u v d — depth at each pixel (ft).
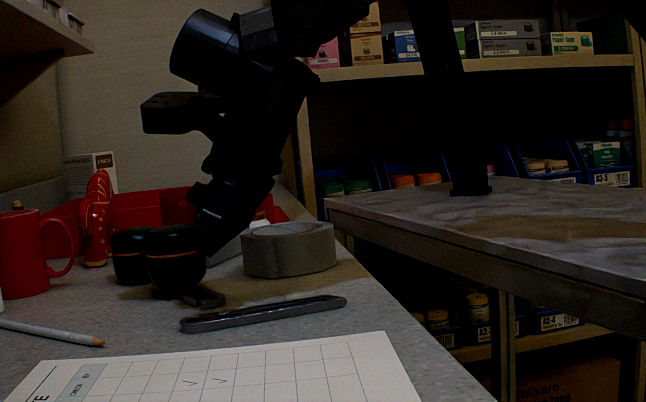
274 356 1.577
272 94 1.759
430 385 1.314
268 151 1.864
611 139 5.544
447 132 3.534
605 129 6.728
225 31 1.759
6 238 2.352
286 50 1.860
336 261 2.576
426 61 3.489
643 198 2.906
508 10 6.441
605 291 1.766
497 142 6.246
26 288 2.400
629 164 5.291
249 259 2.476
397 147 6.431
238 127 1.828
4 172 4.225
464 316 5.286
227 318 1.842
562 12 6.355
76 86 5.945
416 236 2.941
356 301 2.007
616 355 6.209
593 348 5.934
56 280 2.690
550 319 5.248
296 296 2.132
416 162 5.947
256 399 1.323
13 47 3.486
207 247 2.084
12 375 1.526
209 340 1.746
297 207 4.425
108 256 3.129
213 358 1.595
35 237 2.446
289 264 2.409
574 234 2.278
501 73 5.344
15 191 4.047
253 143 1.835
